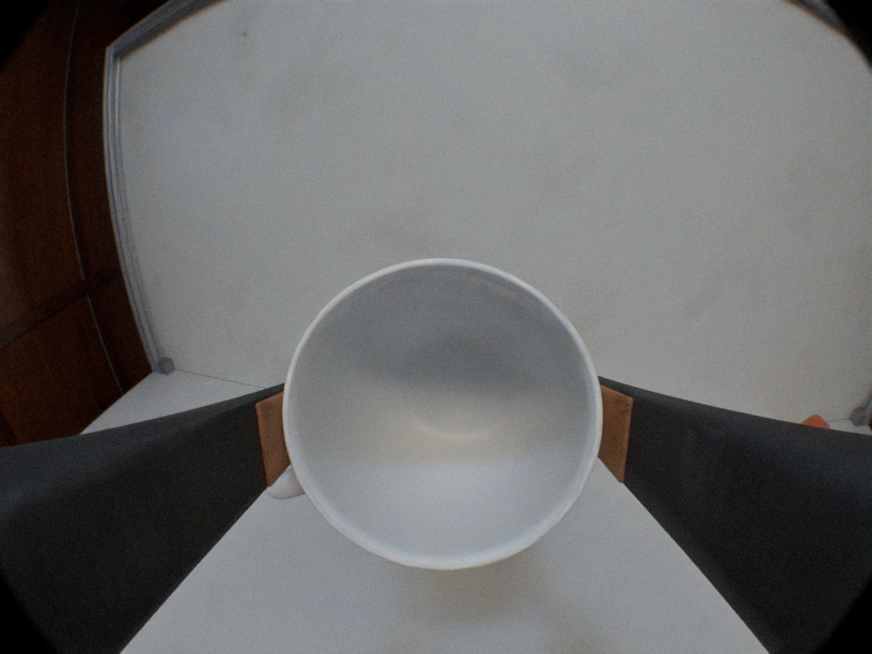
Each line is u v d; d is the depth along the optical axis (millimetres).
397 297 135
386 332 166
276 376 618
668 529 58
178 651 204
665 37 291
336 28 366
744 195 343
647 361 463
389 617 285
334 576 326
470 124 394
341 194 461
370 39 368
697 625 221
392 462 156
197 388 630
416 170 430
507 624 274
